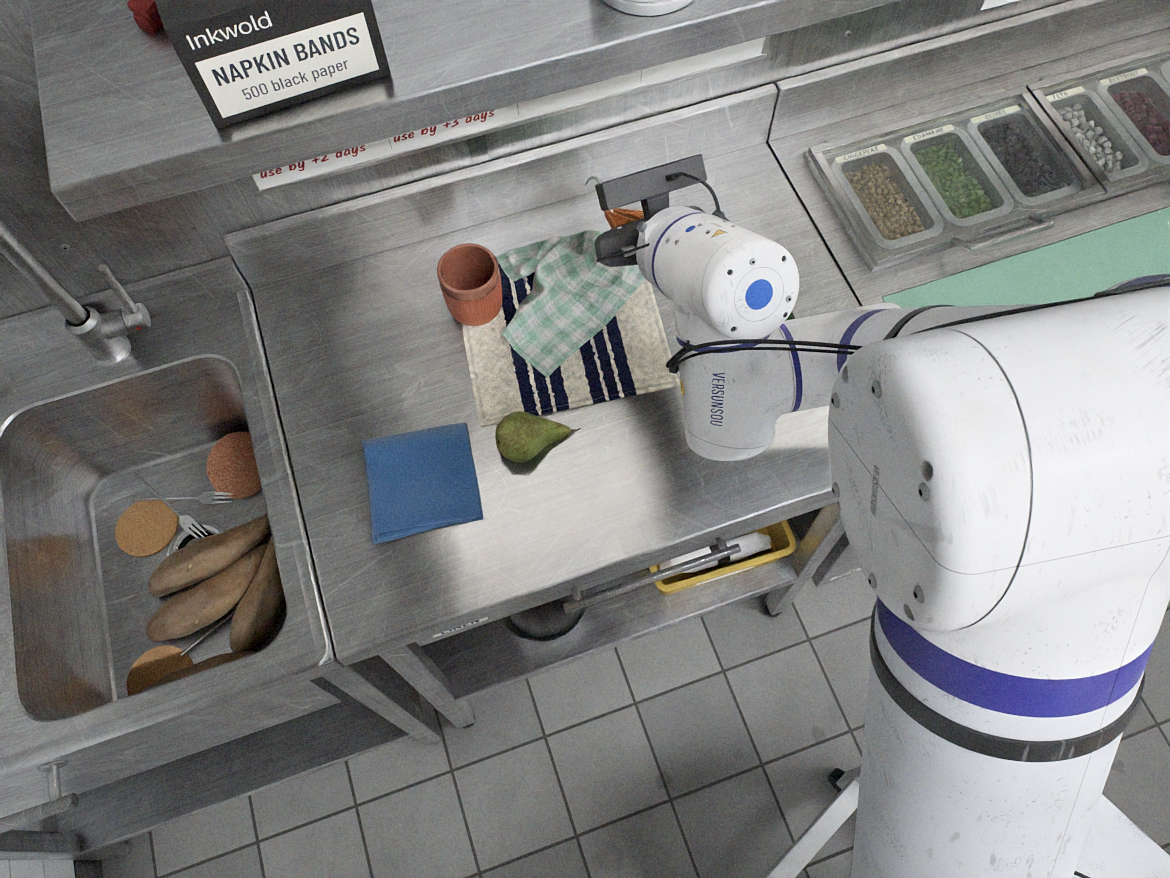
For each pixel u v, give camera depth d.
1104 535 0.351
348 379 1.177
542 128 1.186
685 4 0.679
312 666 1.020
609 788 1.811
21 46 0.861
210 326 1.216
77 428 1.235
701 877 1.741
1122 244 1.254
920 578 0.376
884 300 1.219
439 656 1.610
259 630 1.206
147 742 1.075
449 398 1.164
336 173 1.115
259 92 0.623
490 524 1.090
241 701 1.038
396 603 1.049
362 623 1.040
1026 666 0.402
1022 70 1.396
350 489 1.111
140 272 1.167
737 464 1.119
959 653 0.417
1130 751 1.829
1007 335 0.376
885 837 0.539
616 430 1.141
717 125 1.270
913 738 0.472
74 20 0.683
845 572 1.772
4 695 1.011
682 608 1.641
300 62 0.616
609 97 1.160
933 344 0.379
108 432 1.264
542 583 1.057
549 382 1.167
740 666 1.911
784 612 1.959
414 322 1.214
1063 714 0.416
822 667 1.908
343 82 0.643
